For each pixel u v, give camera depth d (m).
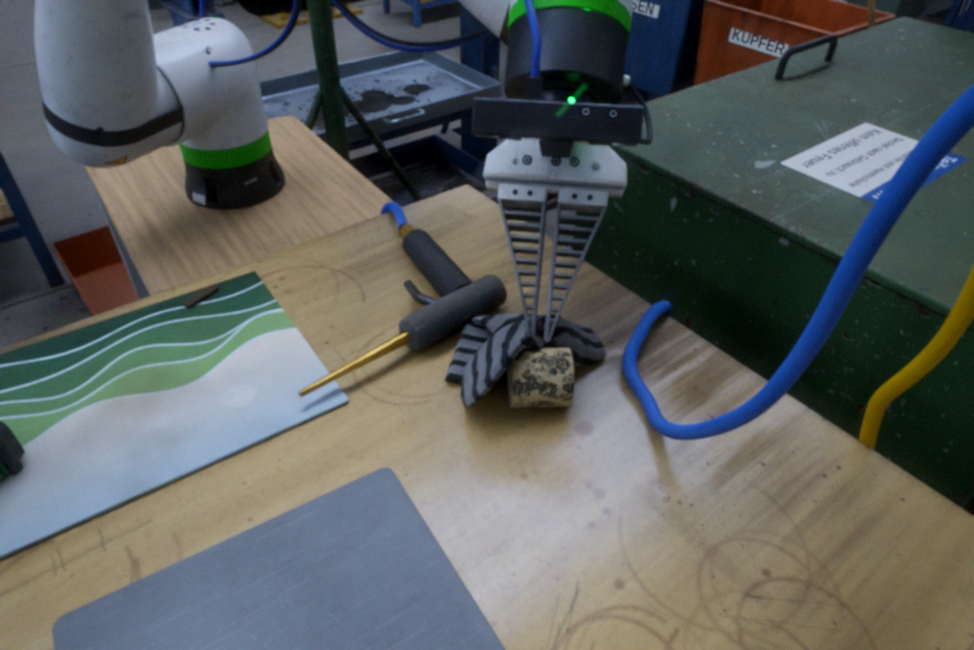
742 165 0.771
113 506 0.468
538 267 0.542
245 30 4.028
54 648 0.393
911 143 0.827
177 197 1.049
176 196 1.052
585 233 0.547
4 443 0.469
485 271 0.702
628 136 0.471
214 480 0.490
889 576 0.443
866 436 0.527
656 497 0.487
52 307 1.961
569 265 0.542
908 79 1.006
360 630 0.404
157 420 0.528
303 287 0.673
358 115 1.766
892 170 0.769
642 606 0.423
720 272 0.758
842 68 1.038
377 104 2.092
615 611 0.420
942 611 0.425
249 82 0.953
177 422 0.527
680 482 0.498
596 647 0.403
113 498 0.471
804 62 1.056
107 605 0.413
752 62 2.659
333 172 1.126
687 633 0.411
